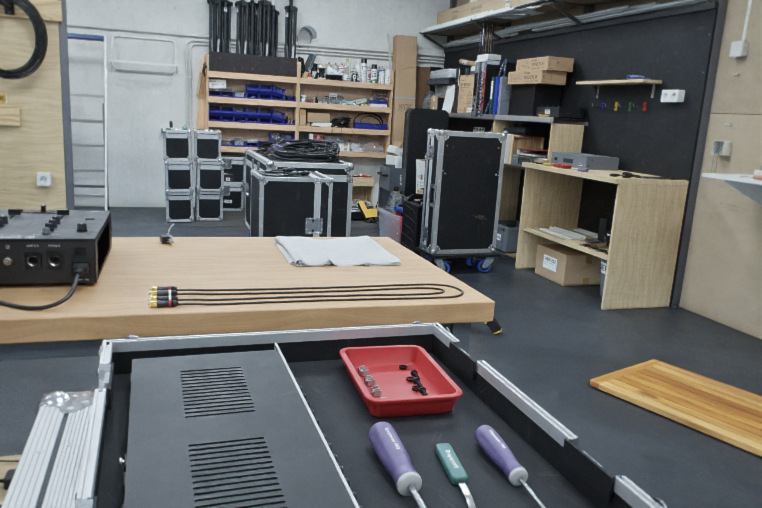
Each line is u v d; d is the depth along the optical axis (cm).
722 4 382.9
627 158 456.6
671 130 416.9
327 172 447.7
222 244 161.4
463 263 511.5
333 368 101.6
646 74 437.8
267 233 388.7
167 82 667.9
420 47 739.7
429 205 467.4
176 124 679.3
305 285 128.7
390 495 69.8
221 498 66.0
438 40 744.2
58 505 67.0
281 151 453.1
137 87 660.4
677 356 330.1
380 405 85.7
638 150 446.0
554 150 494.7
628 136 455.4
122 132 665.4
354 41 715.9
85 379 262.3
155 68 661.6
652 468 219.8
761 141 363.5
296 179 386.8
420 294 126.4
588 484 70.2
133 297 114.3
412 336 108.7
